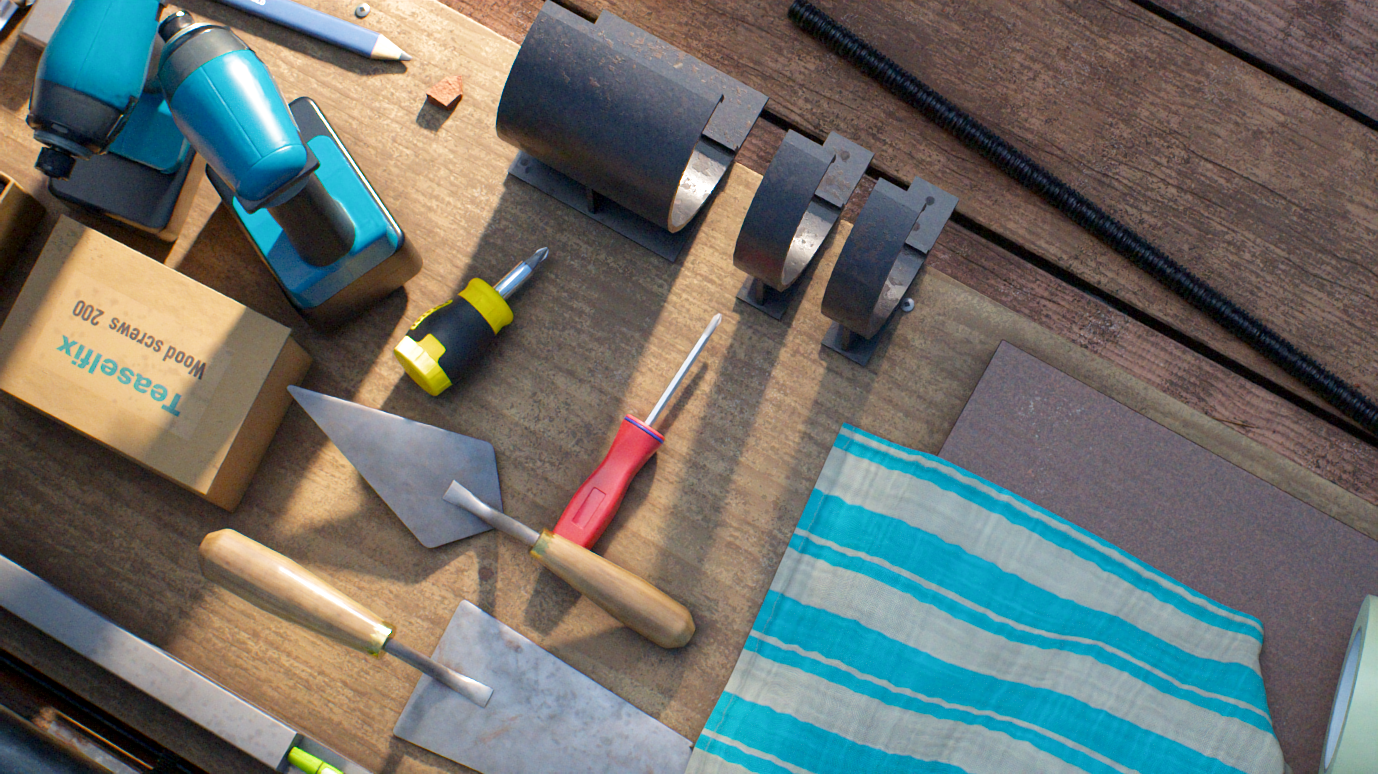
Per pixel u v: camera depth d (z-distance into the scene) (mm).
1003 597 1884
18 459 1928
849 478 1918
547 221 1952
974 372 1931
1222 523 1893
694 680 1897
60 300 1870
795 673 1883
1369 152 2777
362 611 1839
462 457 1910
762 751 1870
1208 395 2738
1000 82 2794
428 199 1956
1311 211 2768
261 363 1861
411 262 1914
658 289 1943
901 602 1885
